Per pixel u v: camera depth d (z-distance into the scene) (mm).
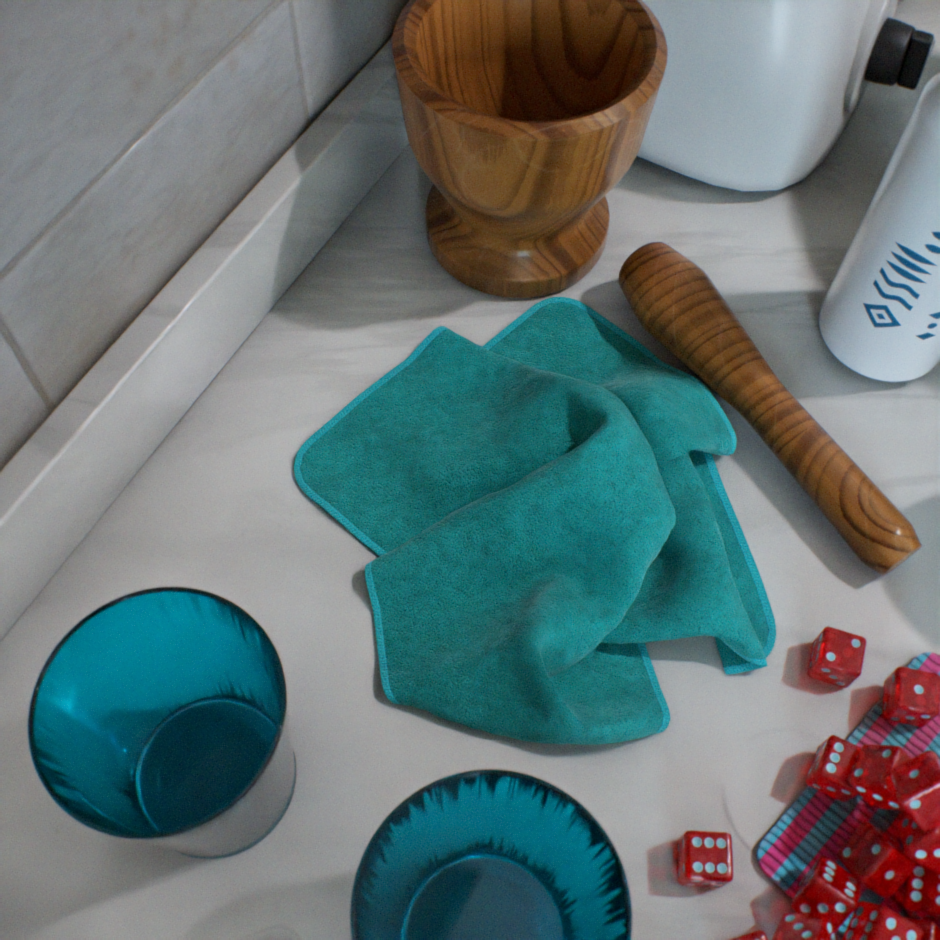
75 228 415
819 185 602
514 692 431
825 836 422
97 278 443
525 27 522
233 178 501
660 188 599
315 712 449
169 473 504
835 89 539
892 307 484
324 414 522
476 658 439
